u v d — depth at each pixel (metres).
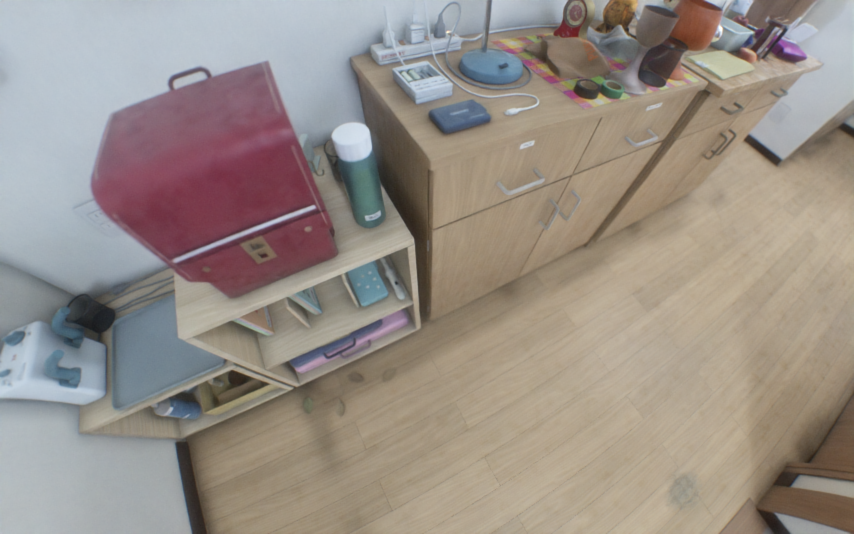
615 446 1.043
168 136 0.349
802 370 1.192
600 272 1.446
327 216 0.522
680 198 1.753
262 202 0.436
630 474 0.991
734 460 1.003
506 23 0.807
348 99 0.779
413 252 0.724
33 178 0.502
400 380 1.153
